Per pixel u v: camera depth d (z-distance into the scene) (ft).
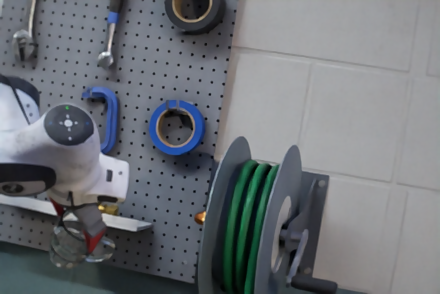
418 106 5.858
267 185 5.140
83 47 6.365
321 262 6.025
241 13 6.155
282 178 5.131
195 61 6.157
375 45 5.927
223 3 6.016
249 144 6.146
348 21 5.971
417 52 5.864
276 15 6.094
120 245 6.301
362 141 5.953
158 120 6.100
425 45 5.850
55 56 6.421
